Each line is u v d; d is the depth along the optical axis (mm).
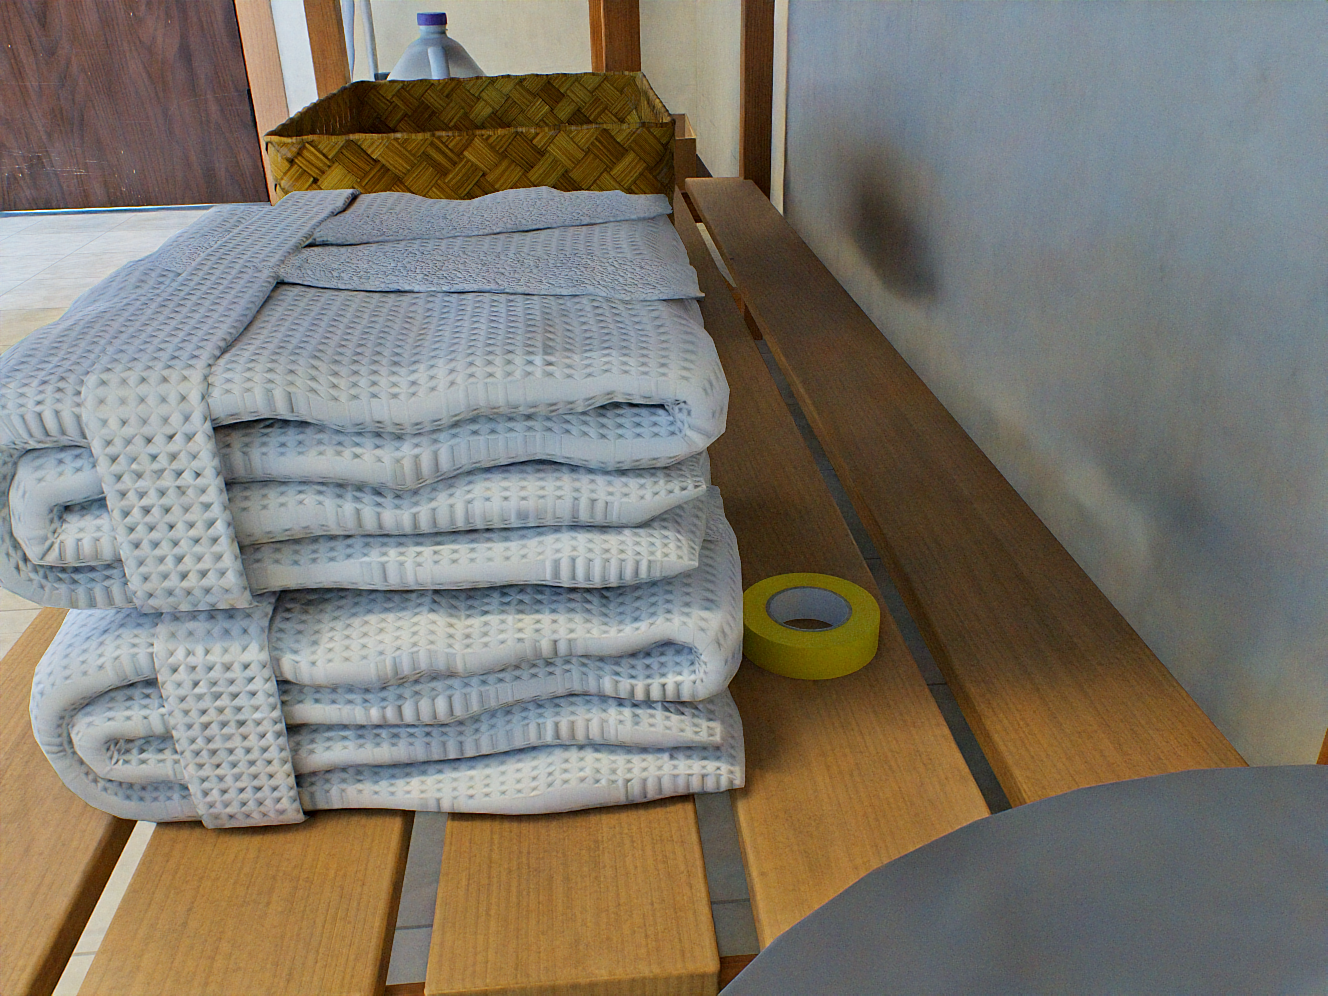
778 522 686
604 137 891
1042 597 601
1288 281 522
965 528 675
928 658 1013
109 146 2850
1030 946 193
